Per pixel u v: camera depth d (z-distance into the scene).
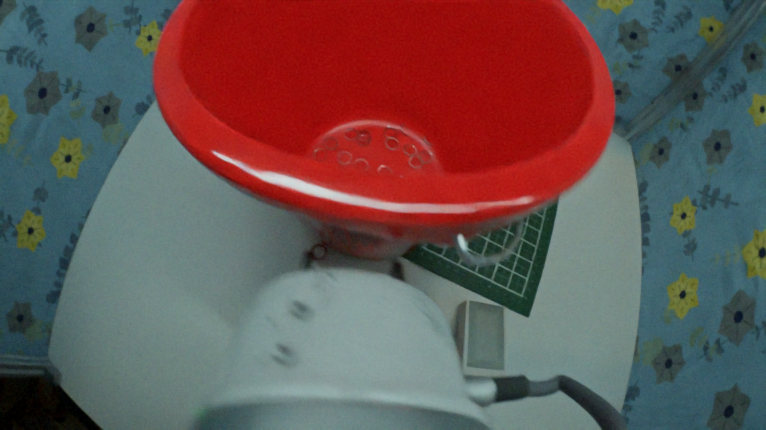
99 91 0.311
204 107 0.107
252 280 0.349
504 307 0.333
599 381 0.313
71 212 0.321
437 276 0.362
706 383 0.159
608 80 0.130
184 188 0.386
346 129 0.420
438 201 0.095
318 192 0.095
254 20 0.206
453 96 0.330
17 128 0.180
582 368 0.321
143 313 0.321
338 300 0.079
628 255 0.383
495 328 0.314
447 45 0.284
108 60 0.303
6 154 0.171
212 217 0.374
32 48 0.157
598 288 0.363
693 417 0.153
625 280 0.368
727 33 0.145
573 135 0.112
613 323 0.344
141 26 0.334
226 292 0.341
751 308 0.126
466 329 0.308
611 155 0.452
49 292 0.284
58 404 0.505
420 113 0.394
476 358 0.289
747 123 0.155
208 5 0.150
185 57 0.126
